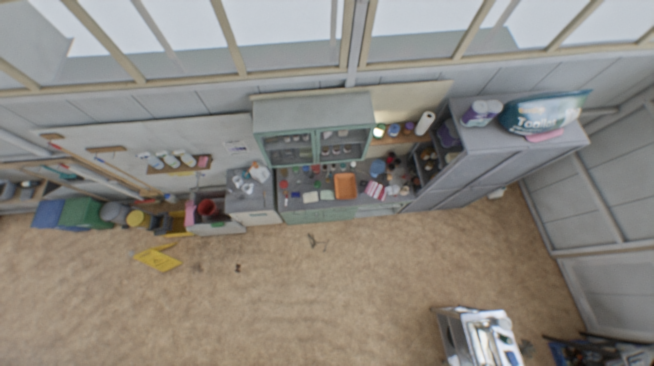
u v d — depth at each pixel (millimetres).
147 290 3181
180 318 3055
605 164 2640
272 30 5016
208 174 2920
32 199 2555
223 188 3245
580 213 2925
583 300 3003
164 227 3126
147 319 3055
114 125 1947
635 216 2431
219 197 3446
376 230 3448
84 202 3103
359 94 1831
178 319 3051
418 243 3374
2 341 2978
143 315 3073
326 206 2681
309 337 2964
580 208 2920
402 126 2262
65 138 2048
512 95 2009
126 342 2966
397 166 2831
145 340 2971
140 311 3090
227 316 3058
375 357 2880
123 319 3059
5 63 1423
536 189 3461
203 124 2034
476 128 1892
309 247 3370
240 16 5234
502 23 3872
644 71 2015
